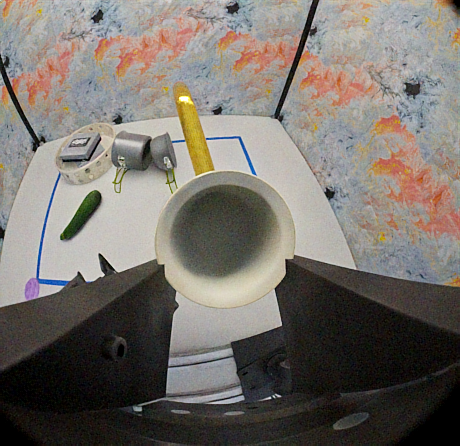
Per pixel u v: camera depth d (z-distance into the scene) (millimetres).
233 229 142
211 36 481
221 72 627
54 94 457
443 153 155
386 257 350
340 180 538
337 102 472
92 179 529
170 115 762
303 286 52
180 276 71
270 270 74
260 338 317
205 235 139
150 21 379
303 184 641
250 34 488
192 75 615
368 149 398
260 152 704
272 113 862
